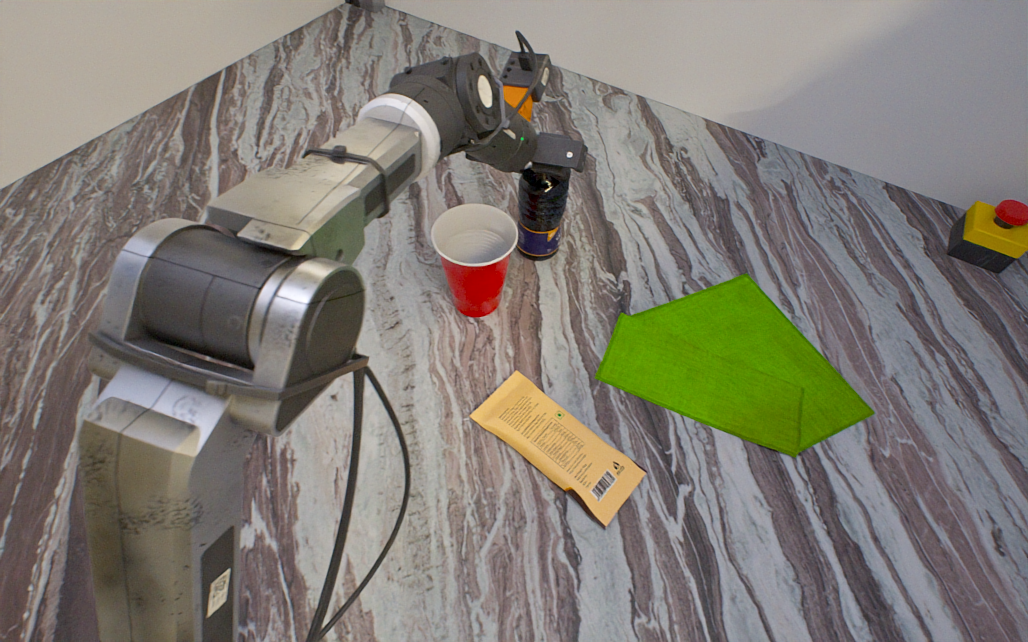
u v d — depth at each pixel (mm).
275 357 220
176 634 236
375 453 556
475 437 571
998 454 585
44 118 770
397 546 503
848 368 643
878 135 816
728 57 851
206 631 251
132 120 869
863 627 480
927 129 777
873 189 844
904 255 760
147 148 829
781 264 739
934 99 748
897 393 625
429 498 531
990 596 499
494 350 637
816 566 508
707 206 804
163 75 885
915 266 748
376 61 1006
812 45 780
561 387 611
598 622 473
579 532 518
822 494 550
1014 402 624
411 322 656
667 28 869
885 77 760
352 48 1030
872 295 713
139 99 869
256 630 459
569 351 640
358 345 633
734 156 879
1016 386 637
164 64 878
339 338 255
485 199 793
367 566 492
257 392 216
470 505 529
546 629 468
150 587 229
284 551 497
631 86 971
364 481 538
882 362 650
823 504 544
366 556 497
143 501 212
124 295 231
